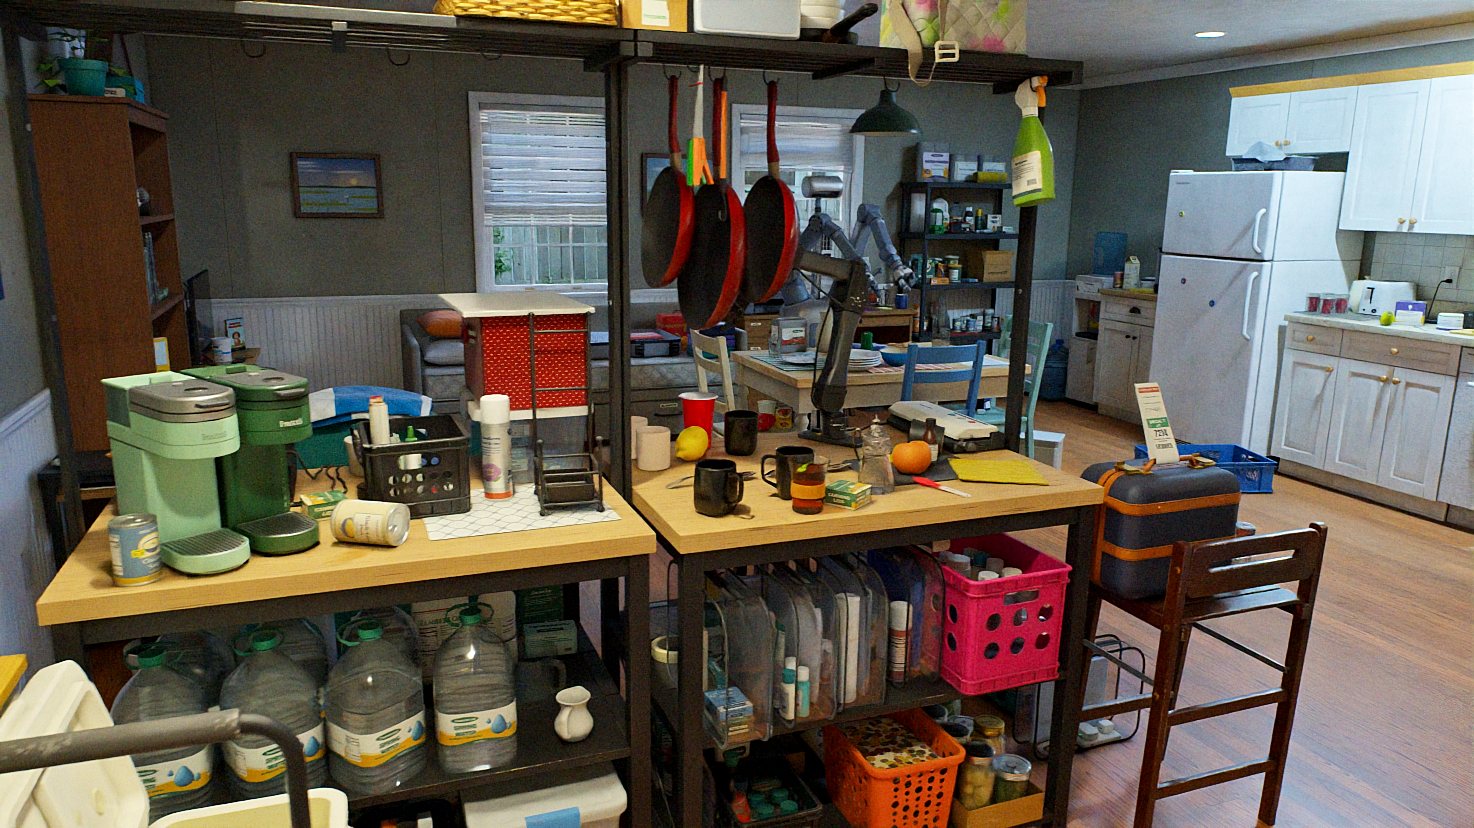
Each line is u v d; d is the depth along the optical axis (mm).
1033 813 2380
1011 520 2192
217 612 1664
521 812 2064
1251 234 5568
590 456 2123
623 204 2058
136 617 1621
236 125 5852
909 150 7449
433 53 6152
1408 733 2973
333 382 6326
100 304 3307
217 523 1786
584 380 2183
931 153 7273
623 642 2451
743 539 1943
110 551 1772
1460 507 4882
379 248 6268
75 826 1350
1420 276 5491
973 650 2192
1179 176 6014
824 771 2578
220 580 1648
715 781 2255
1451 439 4805
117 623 1613
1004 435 2553
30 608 2985
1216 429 5882
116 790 1545
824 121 7154
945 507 2100
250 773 1748
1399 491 5062
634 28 1873
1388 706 3131
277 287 6105
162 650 1732
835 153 7252
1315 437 5491
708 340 4437
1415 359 4948
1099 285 7241
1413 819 2560
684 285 2368
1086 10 4944
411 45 1991
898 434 2713
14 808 1190
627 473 2181
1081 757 2824
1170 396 6195
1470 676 3336
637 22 1872
